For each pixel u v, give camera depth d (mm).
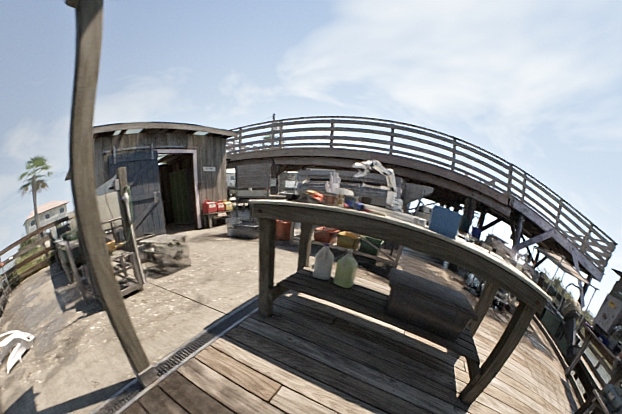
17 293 2584
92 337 1424
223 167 4573
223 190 4994
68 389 1009
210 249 3276
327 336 1497
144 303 1840
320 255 1534
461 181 2905
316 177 3046
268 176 3318
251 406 1037
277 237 3808
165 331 1498
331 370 1240
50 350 1276
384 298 1453
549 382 1019
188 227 5410
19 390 911
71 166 364
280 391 1115
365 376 1204
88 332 1476
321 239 3691
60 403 920
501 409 924
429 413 979
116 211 1734
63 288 2341
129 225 1651
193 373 1191
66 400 945
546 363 1266
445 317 1029
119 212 1769
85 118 261
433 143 2723
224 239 3872
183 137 3234
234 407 1028
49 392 963
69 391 999
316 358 1318
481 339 1568
